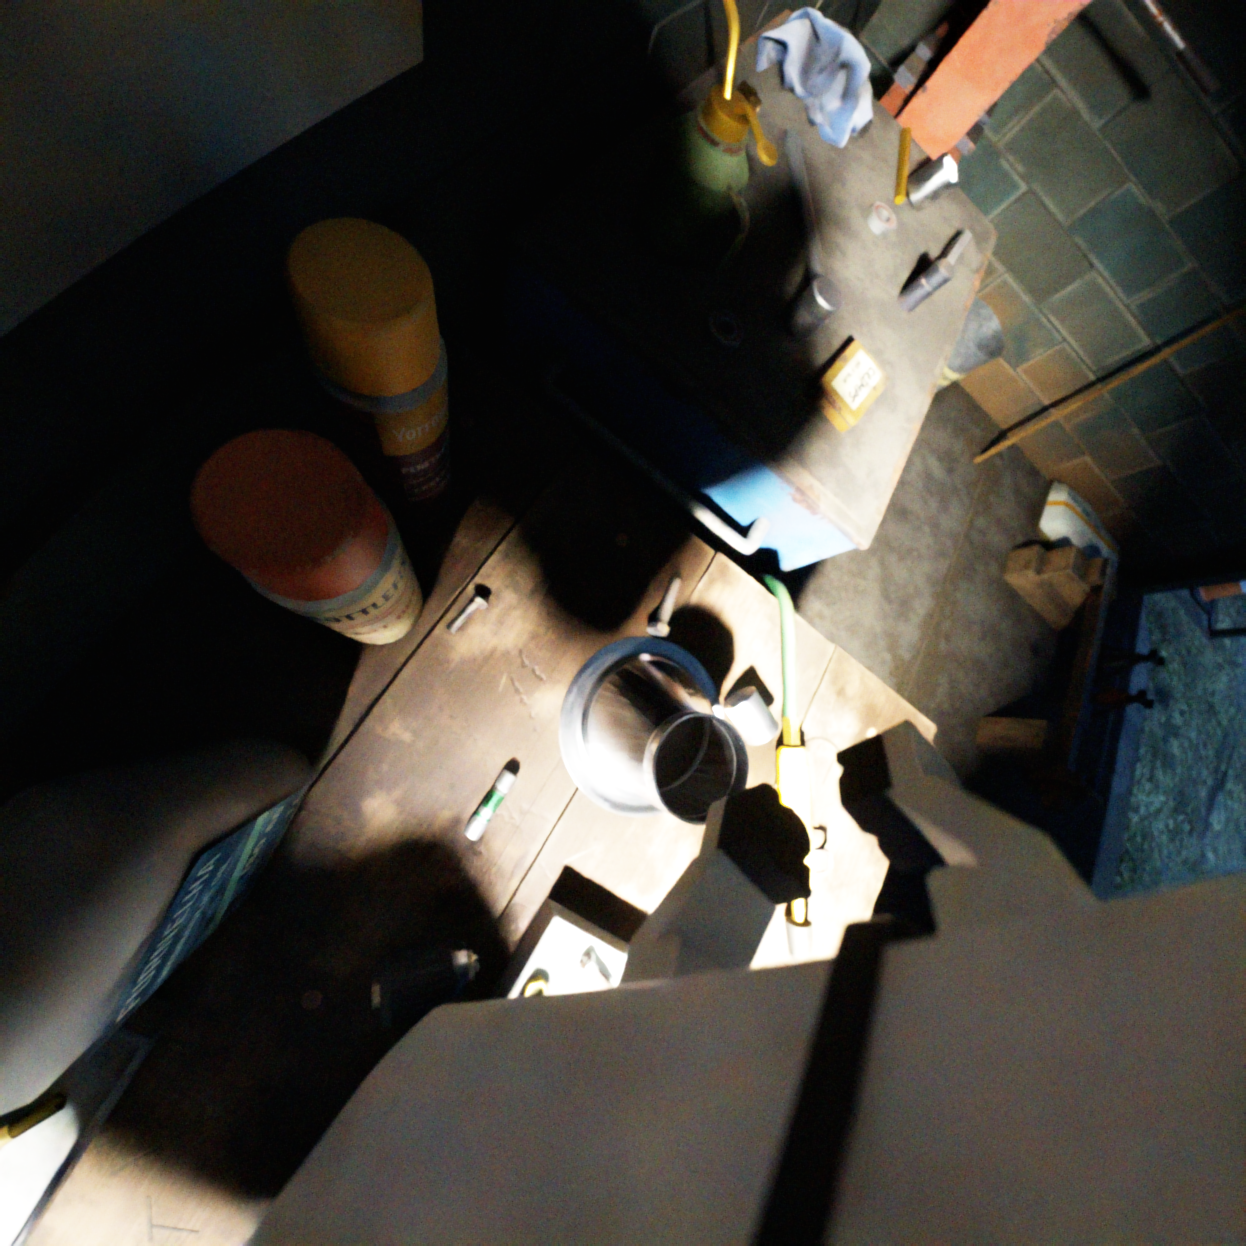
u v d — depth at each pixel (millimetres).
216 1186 257
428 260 362
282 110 162
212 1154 259
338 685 325
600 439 466
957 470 2006
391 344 176
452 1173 57
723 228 456
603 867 366
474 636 361
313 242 164
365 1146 74
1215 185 1227
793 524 494
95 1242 232
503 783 339
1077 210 1451
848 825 448
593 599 398
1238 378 1542
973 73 609
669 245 404
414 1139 67
